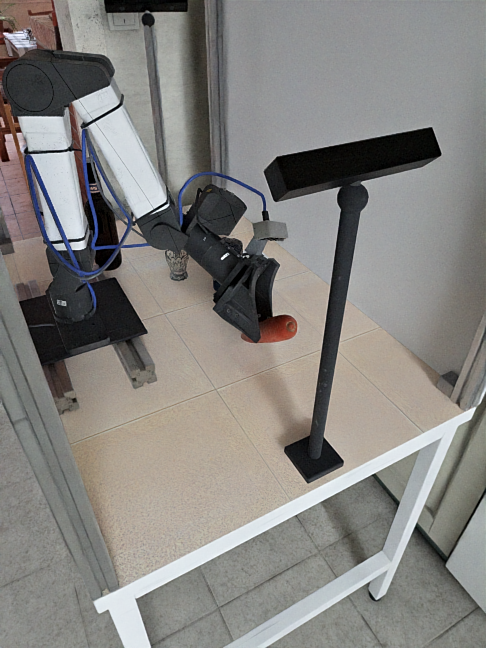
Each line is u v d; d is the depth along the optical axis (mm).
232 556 1247
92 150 633
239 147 1178
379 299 869
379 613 1139
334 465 630
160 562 539
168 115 1431
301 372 790
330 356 524
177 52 1346
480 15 554
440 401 740
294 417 712
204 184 1616
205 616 1132
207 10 1064
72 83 573
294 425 700
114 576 497
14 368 311
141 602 1155
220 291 742
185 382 769
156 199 691
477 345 662
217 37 1093
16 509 1348
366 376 783
